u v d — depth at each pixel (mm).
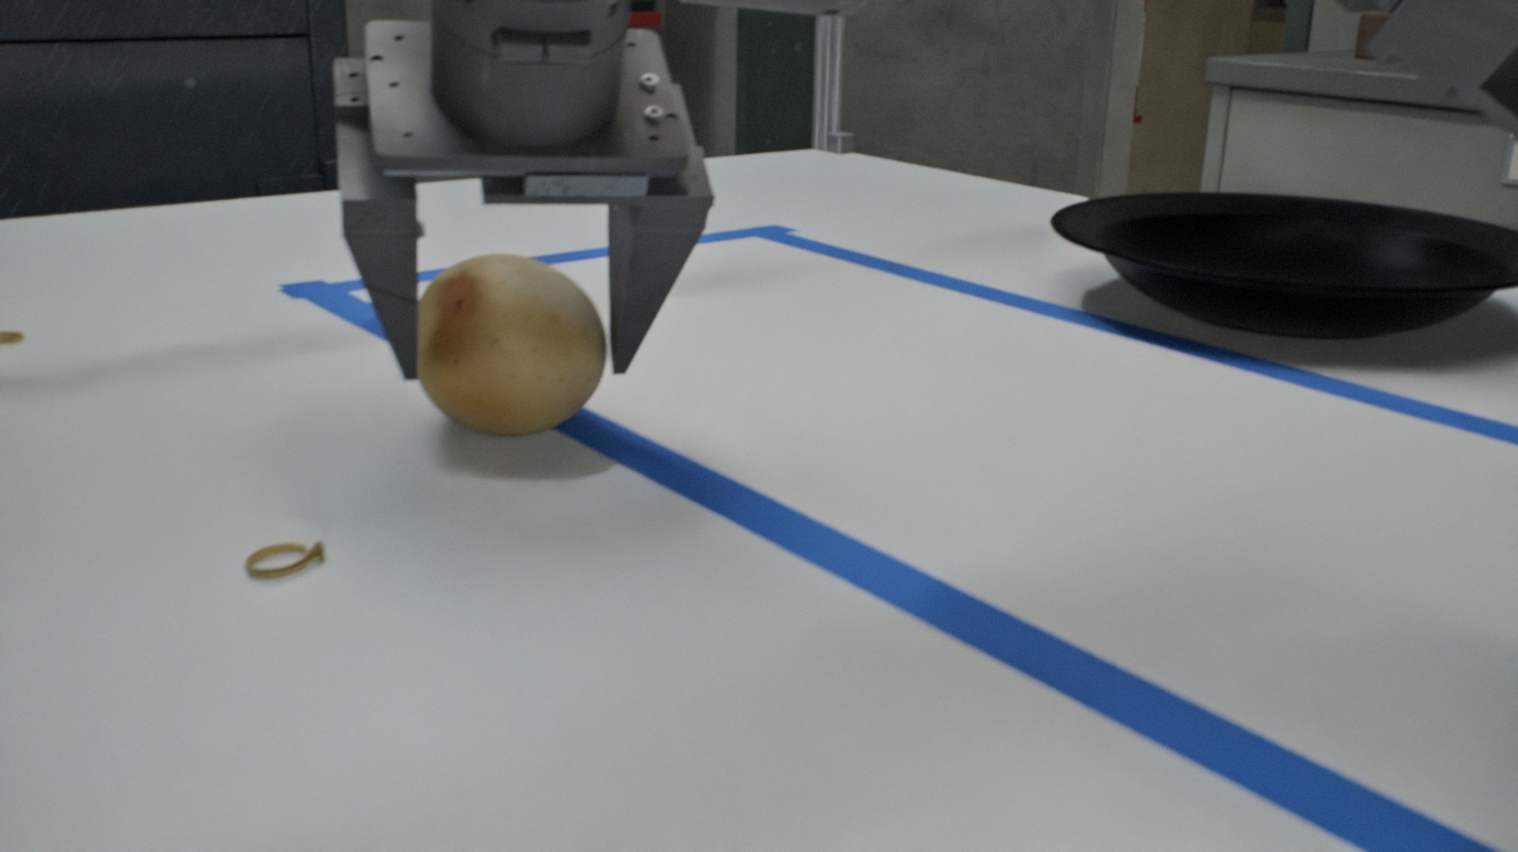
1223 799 332
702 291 800
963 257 901
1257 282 658
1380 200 1037
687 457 543
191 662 384
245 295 770
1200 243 860
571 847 310
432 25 456
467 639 400
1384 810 329
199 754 342
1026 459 549
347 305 753
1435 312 690
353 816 319
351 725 355
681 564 451
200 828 314
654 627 409
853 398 618
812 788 333
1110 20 3501
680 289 803
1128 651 401
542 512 489
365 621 409
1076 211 826
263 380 625
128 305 744
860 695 375
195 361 651
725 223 992
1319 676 390
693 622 413
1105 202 855
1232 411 612
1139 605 429
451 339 529
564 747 348
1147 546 472
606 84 463
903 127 4143
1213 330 741
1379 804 331
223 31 1454
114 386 613
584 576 441
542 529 475
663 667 387
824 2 436
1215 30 4373
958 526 485
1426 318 694
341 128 484
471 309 529
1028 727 361
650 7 2218
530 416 536
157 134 1437
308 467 525
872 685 380
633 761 343
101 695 367
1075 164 3683
